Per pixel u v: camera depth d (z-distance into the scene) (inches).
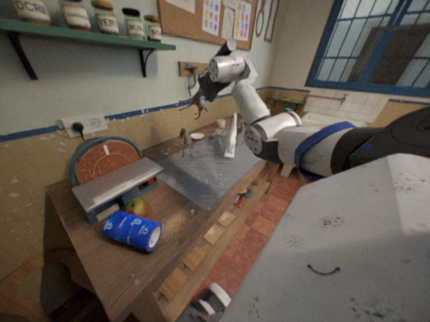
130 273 15.20
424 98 56.19
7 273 25.59
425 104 56.35
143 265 15.84
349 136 8.36
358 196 3.14
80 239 17.91
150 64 31.26
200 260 40.59
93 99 26.02
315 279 2.09
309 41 68.93
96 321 35.74
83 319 35.94
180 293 34.96
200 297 40.10
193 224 20.12
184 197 24.16
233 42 17.25
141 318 18.63
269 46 69.41
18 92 19.65
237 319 2.14
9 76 18.68
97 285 14.29
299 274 2.27
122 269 15.46
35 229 26.37
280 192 75.22
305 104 79.52
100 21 20.69
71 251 31.54
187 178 28.15
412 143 5.47
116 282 14.54
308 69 73.09
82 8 18.45
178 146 39.12
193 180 27.73
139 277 14.94
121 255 16.58
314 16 64.84
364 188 3.27
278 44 76.19
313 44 68.51
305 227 3.11
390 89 60.76
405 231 2.06
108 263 15.88
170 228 19.51
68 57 21.95
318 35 66.39
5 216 22.90
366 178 3.54
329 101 72.74
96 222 19.74
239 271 45.52
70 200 22.83
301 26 68.58
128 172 20.70
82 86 24.30
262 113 16.02
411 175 3.01
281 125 14.34
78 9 18.11
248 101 16.60
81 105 25.07
